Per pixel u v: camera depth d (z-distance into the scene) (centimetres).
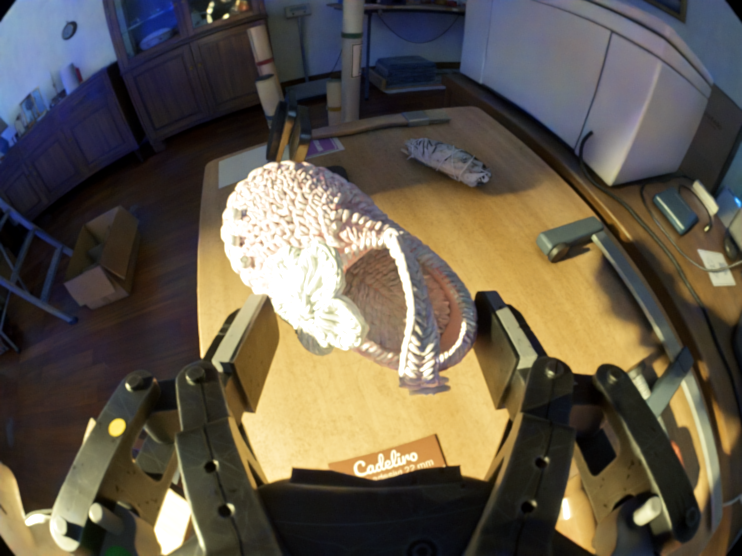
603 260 26.6
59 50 80.5
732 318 20.1
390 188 32.6
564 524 11.8
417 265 8.3
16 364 82.8
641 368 17.3
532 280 25.5
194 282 114.2
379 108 192.9
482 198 31.6
